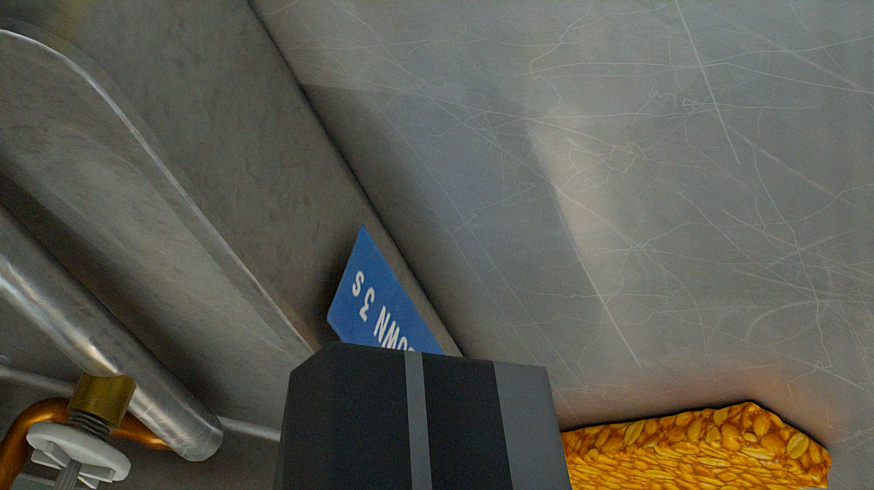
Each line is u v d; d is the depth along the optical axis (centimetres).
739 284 39.3
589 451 52.0
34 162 45.7
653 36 30.4
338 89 36.7
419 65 34.4
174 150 31.5
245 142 34.3
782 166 33.3
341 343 7.8
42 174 46.4
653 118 33.3
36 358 67.2
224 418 65.7
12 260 48.0
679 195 36.1
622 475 52.5
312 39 34.9
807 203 34.4
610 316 43.9
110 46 28.8
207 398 63.7
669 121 33.2
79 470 54.5
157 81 30.5
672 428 48.8
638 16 29.9
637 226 38.2
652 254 39.4
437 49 33.6
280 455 7.7
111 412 54.9
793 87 30.4
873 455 47.3
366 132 38.3
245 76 33.8
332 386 7.4
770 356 42.9
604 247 39.9
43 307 50.4
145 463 66.3
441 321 47.8
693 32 29.8
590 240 39.8
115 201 46.4
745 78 30.7
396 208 41.9
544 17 31.1
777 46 29.3
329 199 38.8
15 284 48.9
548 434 7.4
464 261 43.7
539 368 7.9
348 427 7.1
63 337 52.2
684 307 41.7
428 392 7.5
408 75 35.0
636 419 51.1
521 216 39.8
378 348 7.8
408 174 39.7
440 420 7.3
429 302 46.6
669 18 29.7
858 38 28.2
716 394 46.8
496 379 7.7
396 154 38.9
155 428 59.4
